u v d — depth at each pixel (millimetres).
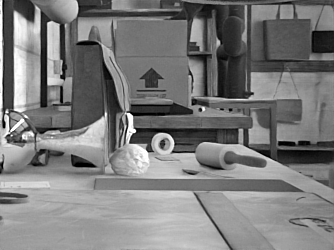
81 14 6311
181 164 1653
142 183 1292
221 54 4293
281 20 6243
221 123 2352
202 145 1612
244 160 1462
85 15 6398
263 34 6318
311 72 6372
